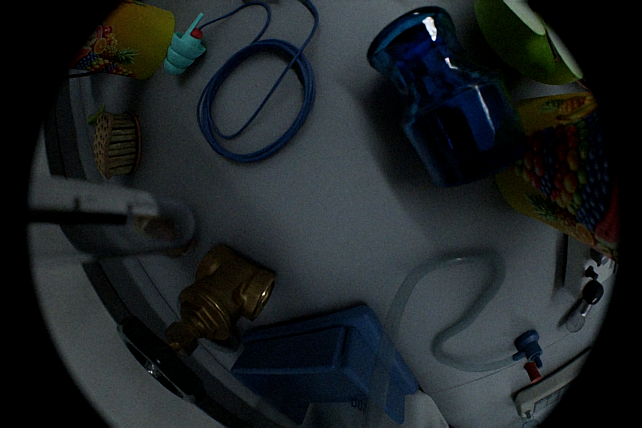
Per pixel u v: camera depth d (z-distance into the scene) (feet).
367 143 0.392
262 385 0.542
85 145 0.622
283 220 0.494
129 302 0.651
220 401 0.757
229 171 0.487
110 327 0.441
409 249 0.442
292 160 0.440
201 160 0.498
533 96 0.256
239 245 0.556
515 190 0.285
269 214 0.498
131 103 0.501
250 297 0.441
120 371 0.389
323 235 0.482
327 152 0.417
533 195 0.235
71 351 0.268
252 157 0.453
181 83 0.435
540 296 0.382
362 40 0.320
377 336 0.466
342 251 0.483
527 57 0.166
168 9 0.351
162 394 0.469
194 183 0.528
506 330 0.443
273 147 0.415
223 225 0.548
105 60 0.263
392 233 0.440
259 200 0.493
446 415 0.663
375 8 0.285
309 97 0.359
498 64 0.260
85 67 0.232
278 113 0.412
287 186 0.463
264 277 0.481
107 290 0.601
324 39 0.335
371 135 0.385
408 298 0.484
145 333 0.219
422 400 0.497
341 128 0.394
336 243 0.480
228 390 0.833
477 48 0.262
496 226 0.372
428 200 0.398
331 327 0.486
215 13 0.345
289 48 0.334
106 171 0.453
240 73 0.396
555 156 0.164
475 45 0.261
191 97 0.443
